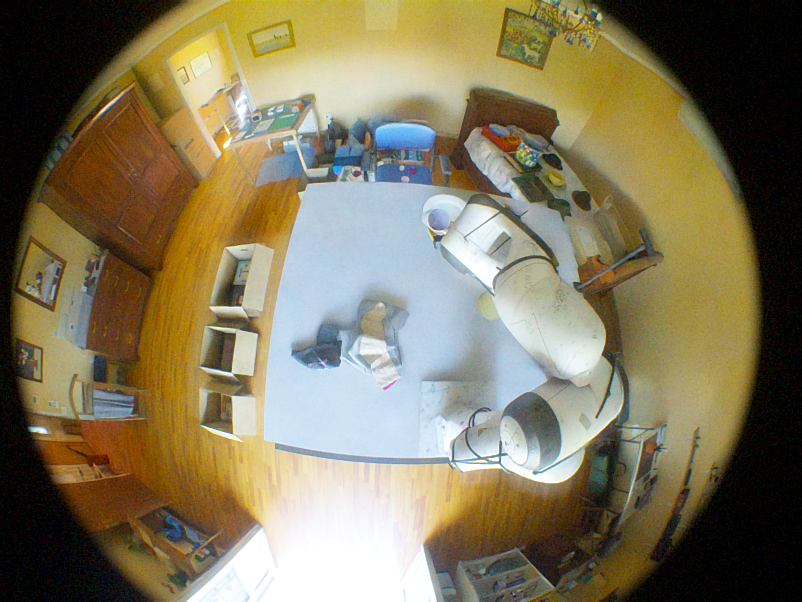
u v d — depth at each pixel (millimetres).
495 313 875
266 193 2229
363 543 1315
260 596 716
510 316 289
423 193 1131
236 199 2226
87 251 979
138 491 1019
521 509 1370
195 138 1882
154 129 1138
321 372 890
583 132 1738
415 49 1314
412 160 2316
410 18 913
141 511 768
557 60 935
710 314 513
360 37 1166
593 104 1264
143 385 1611
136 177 1208
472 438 468
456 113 2131
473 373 891
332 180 2161
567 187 1620
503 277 313
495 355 910
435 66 1511
